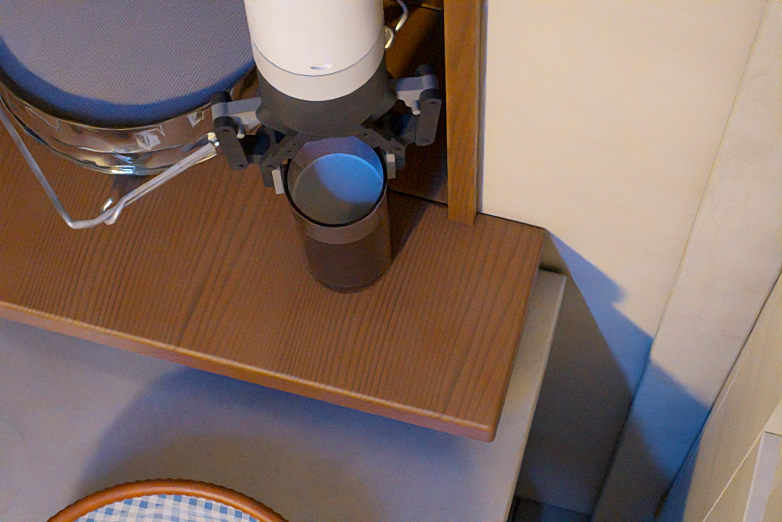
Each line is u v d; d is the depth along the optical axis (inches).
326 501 54.70
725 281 51.79
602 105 44.68
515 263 53.27
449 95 45.36
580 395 69.30
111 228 54.13
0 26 56.21
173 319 53.24
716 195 46.21
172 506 51.72
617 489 79.15
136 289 53.55
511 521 88.81
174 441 55.43
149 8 52.70
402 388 52.35
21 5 53.09
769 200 45.56
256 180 54.36
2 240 54.18
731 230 48.11
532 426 75.56
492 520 54.31
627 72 42.60
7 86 52.62
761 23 37.38
